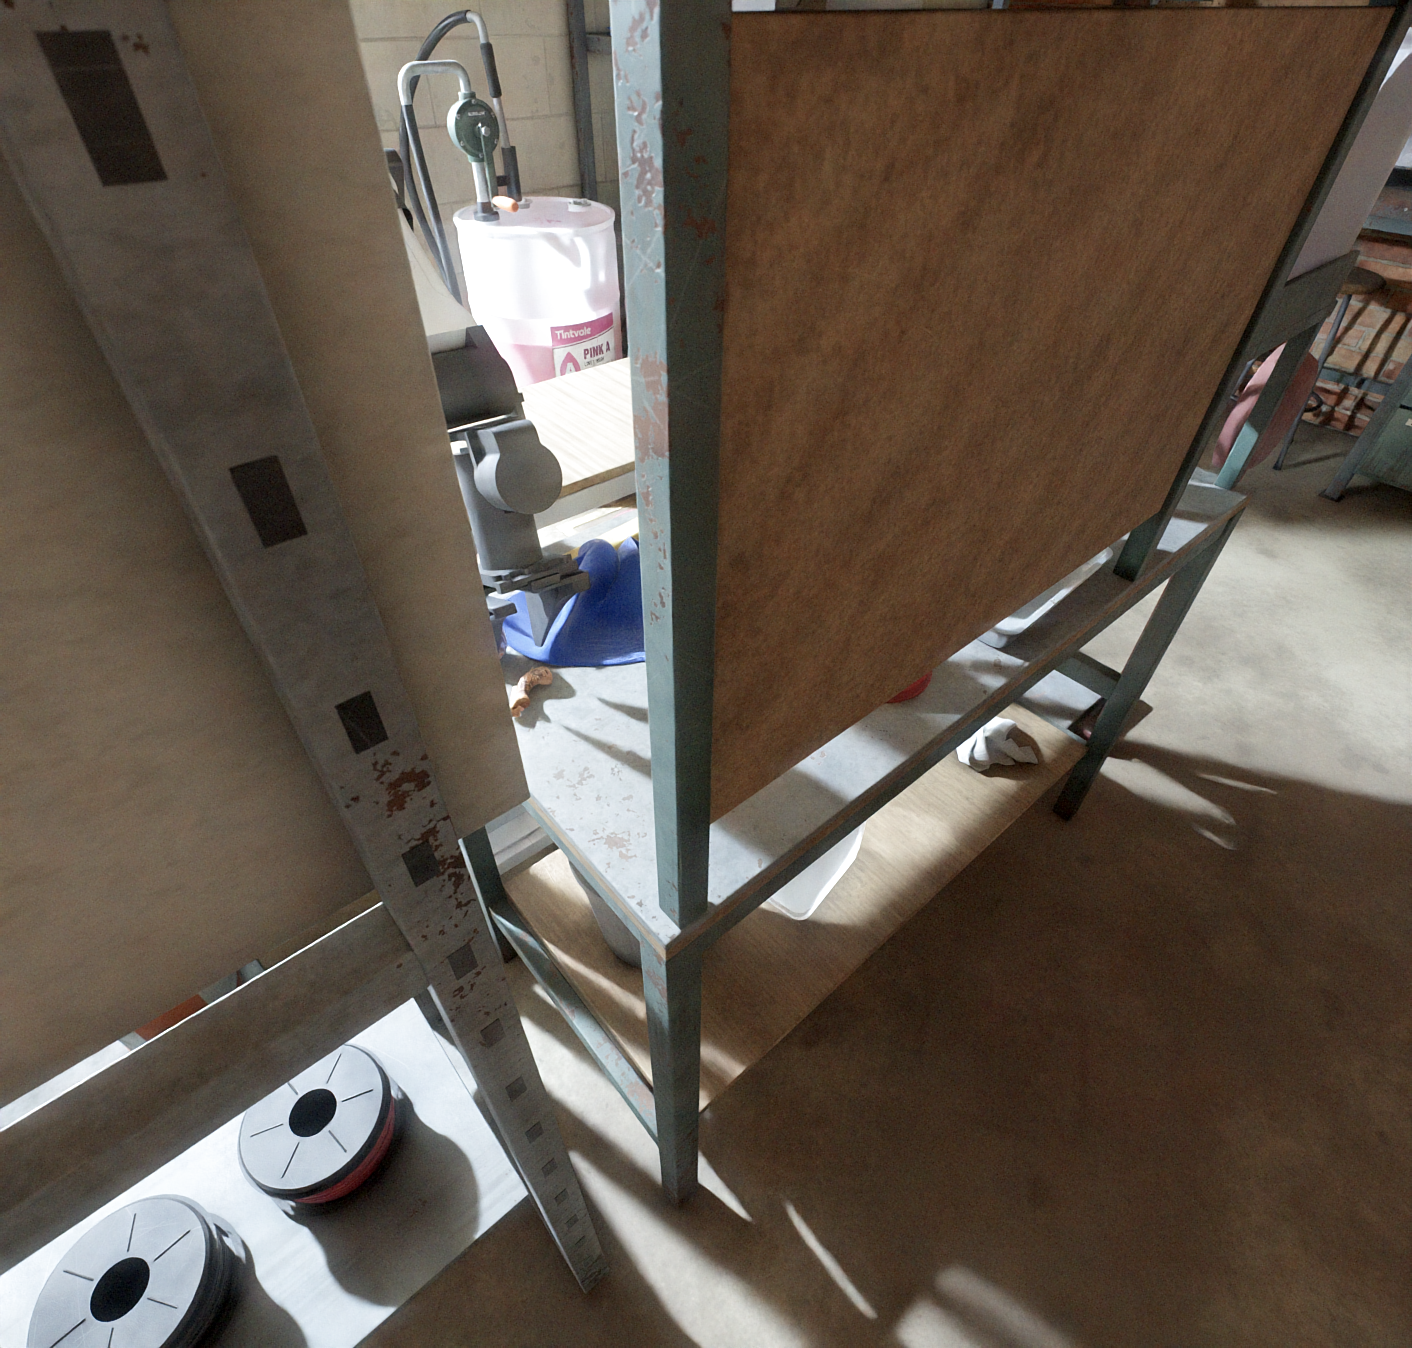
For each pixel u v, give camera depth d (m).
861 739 0.764
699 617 0.405
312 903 0.401
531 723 0.774
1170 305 0.615
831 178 0.319
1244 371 2.852
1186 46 0.439
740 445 0.368
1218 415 0.832
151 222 0.189
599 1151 1.199
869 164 0.329
